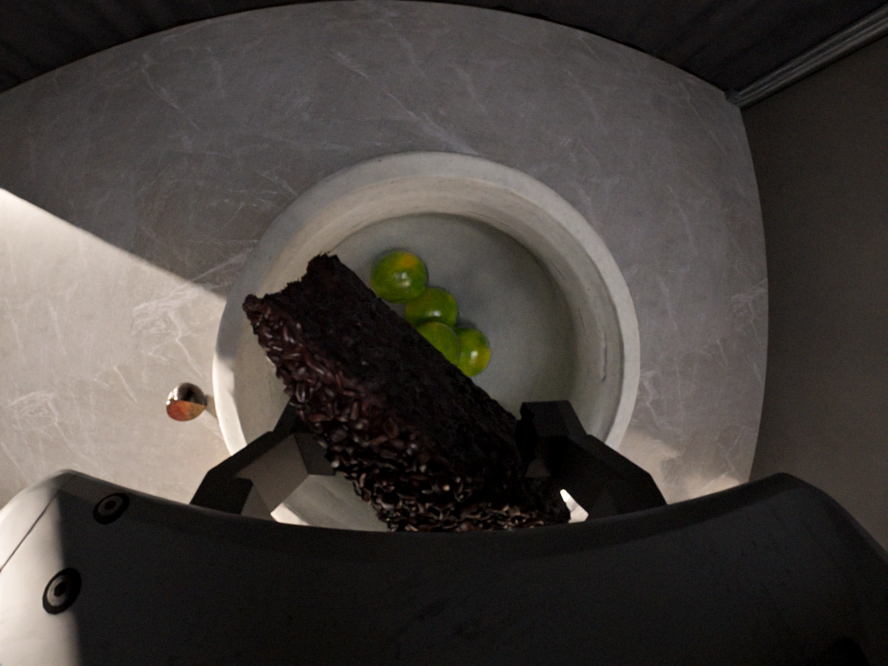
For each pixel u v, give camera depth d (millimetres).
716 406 550
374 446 71
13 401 305
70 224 319
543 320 366
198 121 355
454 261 377
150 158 344
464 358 368
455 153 184
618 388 224
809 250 524
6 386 299
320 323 74
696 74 501
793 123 481
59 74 270
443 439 78
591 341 247
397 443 68
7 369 299
